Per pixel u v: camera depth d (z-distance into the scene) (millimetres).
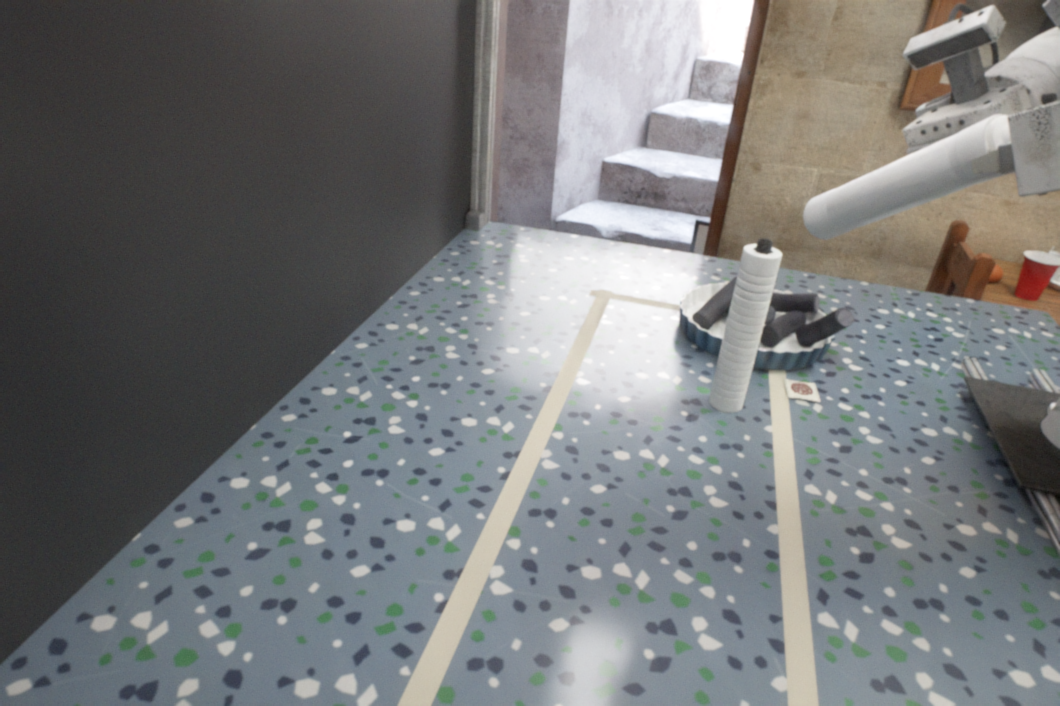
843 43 2061
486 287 1412
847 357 1262
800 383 1158
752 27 2393
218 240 824
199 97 748
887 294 1525
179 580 734
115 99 644
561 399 1080
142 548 767
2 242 563
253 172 863
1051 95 694
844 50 2068
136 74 661
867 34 2033
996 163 568
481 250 1579
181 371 804
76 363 658
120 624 682
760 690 669
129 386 730
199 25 728
